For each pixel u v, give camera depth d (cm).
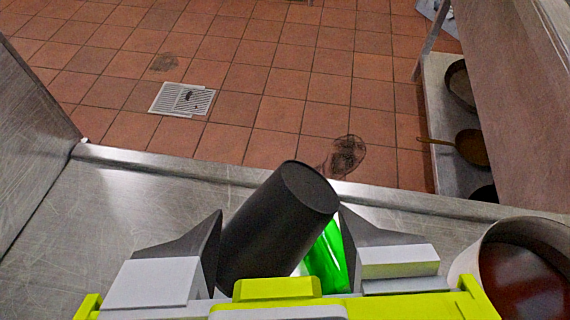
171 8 237.8
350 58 207.1
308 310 12.2
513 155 84.4
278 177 19.6
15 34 216.8
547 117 74.0
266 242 19.9
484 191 124.0
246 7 239.7
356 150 164.9
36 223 46.3
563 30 70.9
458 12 135.3
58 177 51.2
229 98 184.9
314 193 20.5
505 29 97.0
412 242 16.6
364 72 199.4
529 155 78.2
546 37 73.8
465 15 127.7
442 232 46.3
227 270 21.3
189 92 186.3
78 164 52.2
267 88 189.9
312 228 19.5
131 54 206.6
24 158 44.3
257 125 173.5
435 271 15.6
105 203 48.2
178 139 167.4
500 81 95.6
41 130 46.4
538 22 77.5
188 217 47.1
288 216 19.1
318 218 19.2
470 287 14.9
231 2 243.4
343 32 223.2
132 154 51.7
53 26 222.9
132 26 224.3
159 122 174.2
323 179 22.6
